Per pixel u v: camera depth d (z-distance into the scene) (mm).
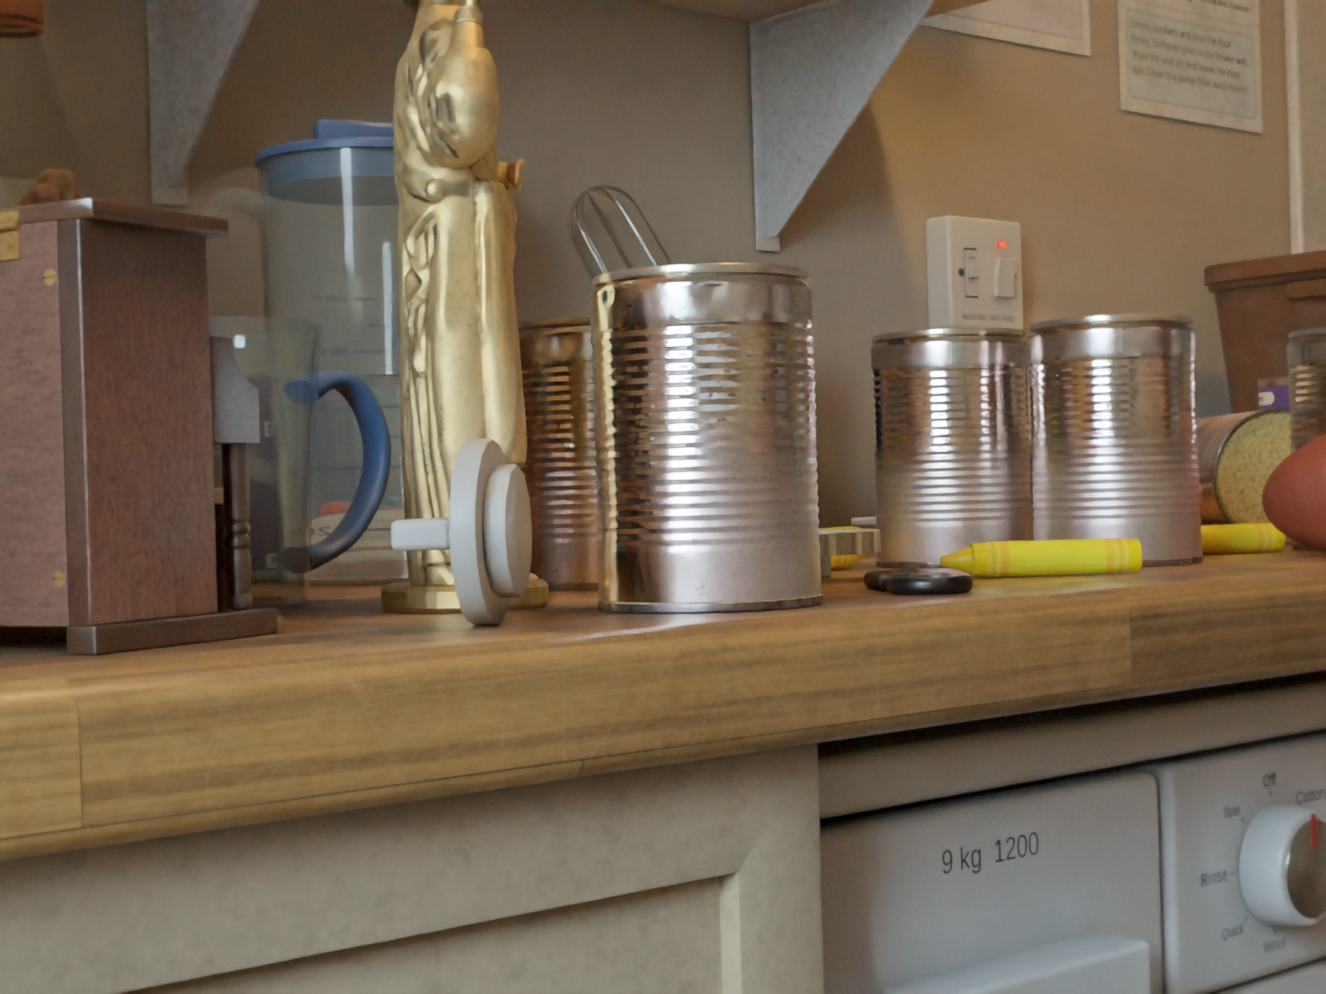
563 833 565
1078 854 774
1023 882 752
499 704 529
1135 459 867
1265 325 1621
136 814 462
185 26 1097
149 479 543
